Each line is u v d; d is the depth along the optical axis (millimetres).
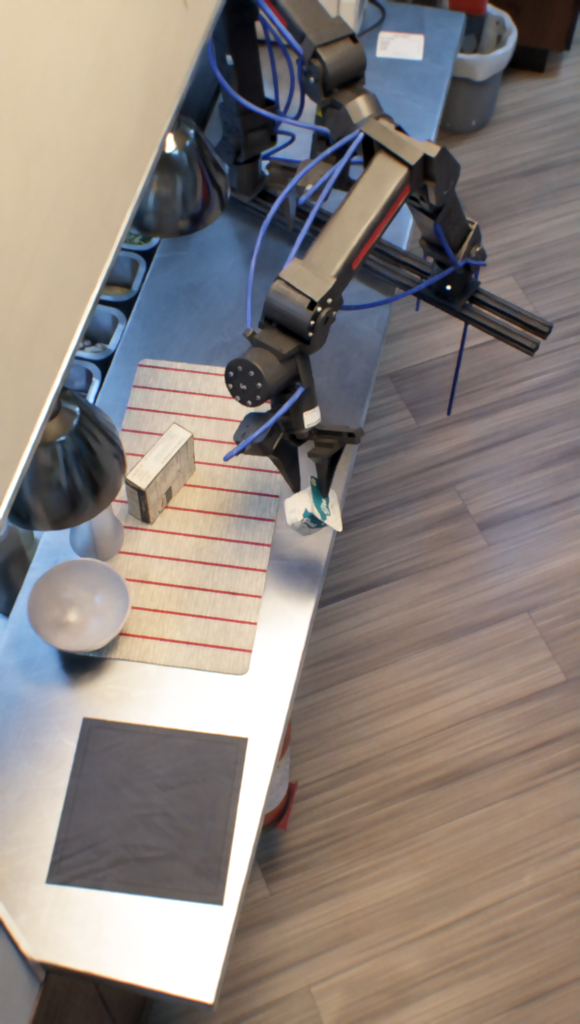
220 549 1667
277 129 1910
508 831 2493
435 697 2647
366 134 1485
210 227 1992
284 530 1688
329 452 1497
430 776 2553
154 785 1492
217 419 1783
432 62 2217
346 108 1601
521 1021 2300
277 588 1639
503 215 3421
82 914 1410
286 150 2090
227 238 1979
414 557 2832
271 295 1436
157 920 1408
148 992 1377
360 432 1495
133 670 1573
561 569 2820
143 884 1428
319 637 2720
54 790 1488
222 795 1486
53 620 1586
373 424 3033
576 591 2789
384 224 1474
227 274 1938
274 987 2328
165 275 1935
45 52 868
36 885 1427
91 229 1047
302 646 1594
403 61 2218
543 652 2707
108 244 1102
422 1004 2314
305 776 2550
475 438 3014
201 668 1573
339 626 2735
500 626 2740
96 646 1522
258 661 1582
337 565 2818
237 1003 2312
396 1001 2317
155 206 1455
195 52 1259
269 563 1660
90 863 1441
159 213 1459
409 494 2924
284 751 2034
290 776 2549
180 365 1836
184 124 1440
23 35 824
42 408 1016
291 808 2293
